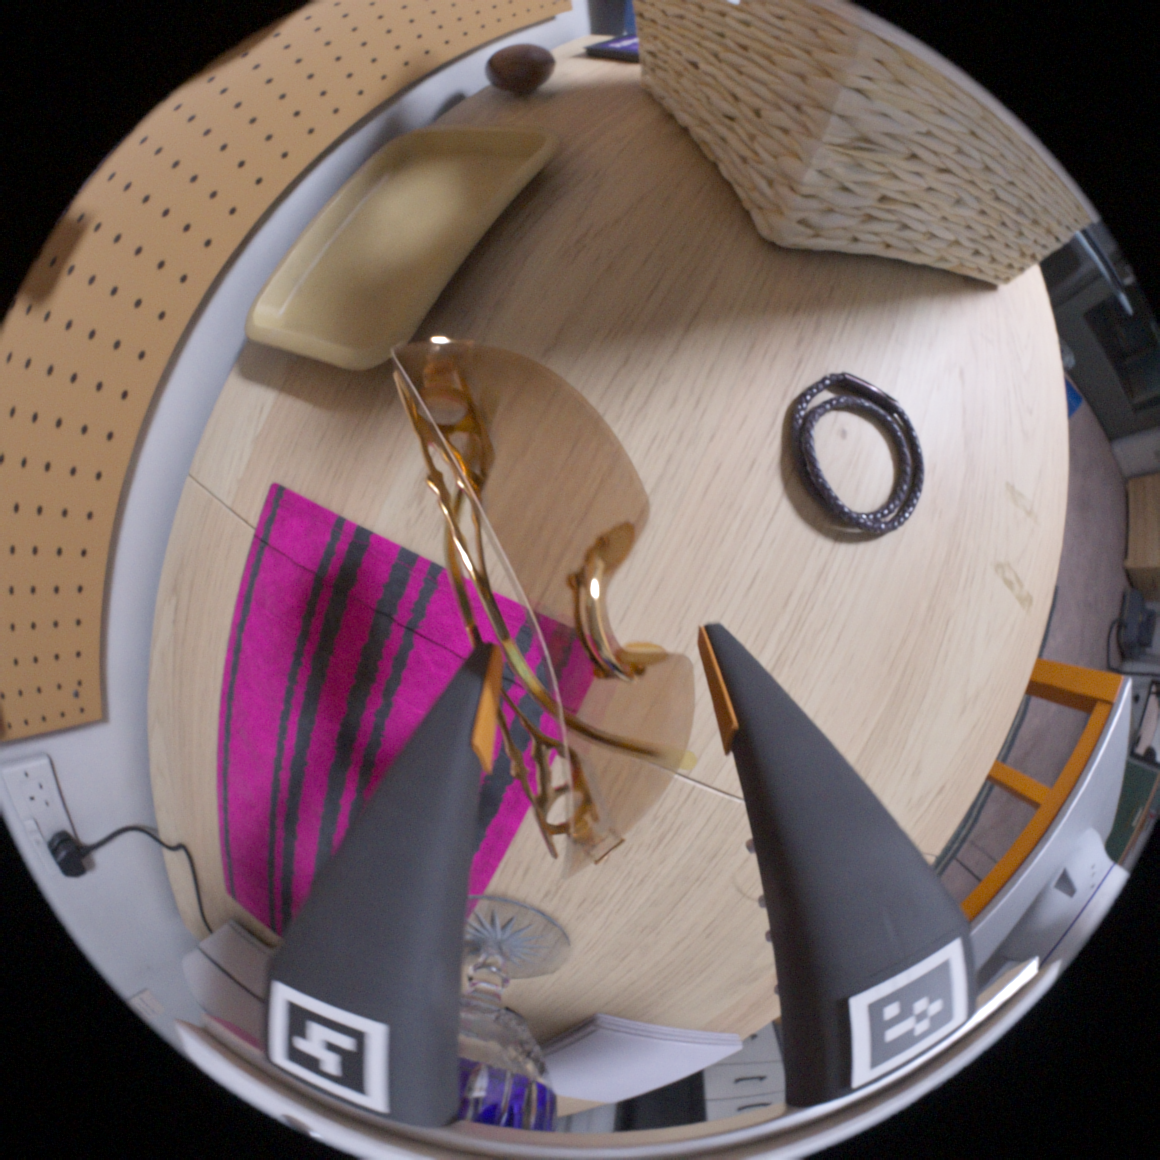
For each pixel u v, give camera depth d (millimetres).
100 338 90
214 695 213
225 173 97
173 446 205
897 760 176
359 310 200
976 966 146
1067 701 260
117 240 56
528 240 196
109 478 144
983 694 171
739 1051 658
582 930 190
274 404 209
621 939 188
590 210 194
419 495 199
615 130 193
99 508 141
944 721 174
